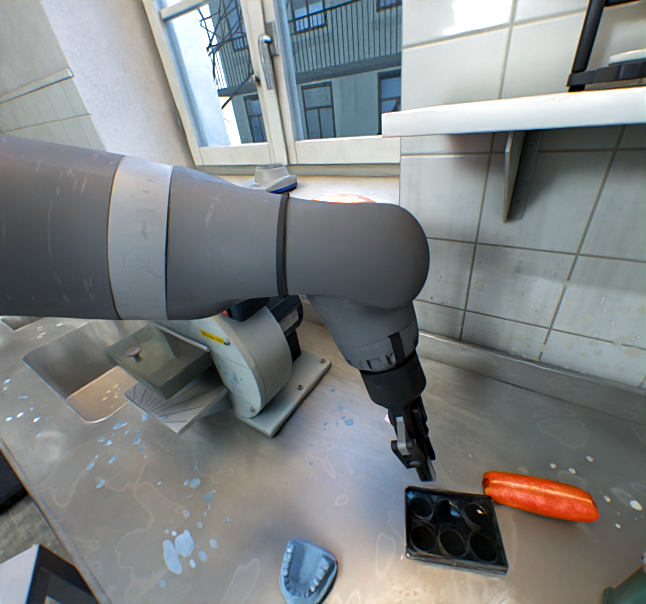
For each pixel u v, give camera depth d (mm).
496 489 442
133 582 412
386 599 374
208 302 238
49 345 934
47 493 529
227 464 543
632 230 421
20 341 953
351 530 439
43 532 1292
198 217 217
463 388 636
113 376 1073
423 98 474
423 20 427
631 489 450
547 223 470
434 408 601
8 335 990
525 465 493
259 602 383
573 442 518
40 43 949
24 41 990
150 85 1122
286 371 540
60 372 973
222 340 456
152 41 1098
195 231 215
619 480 462
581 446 511
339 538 433
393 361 326
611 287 468
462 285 597
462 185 507
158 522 473
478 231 530
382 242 249
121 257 199
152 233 204
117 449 590
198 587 401
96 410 946
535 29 375
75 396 1006
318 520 454
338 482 498
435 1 410
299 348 732
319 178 968
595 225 440
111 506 500
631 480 460
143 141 1142
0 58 1129
